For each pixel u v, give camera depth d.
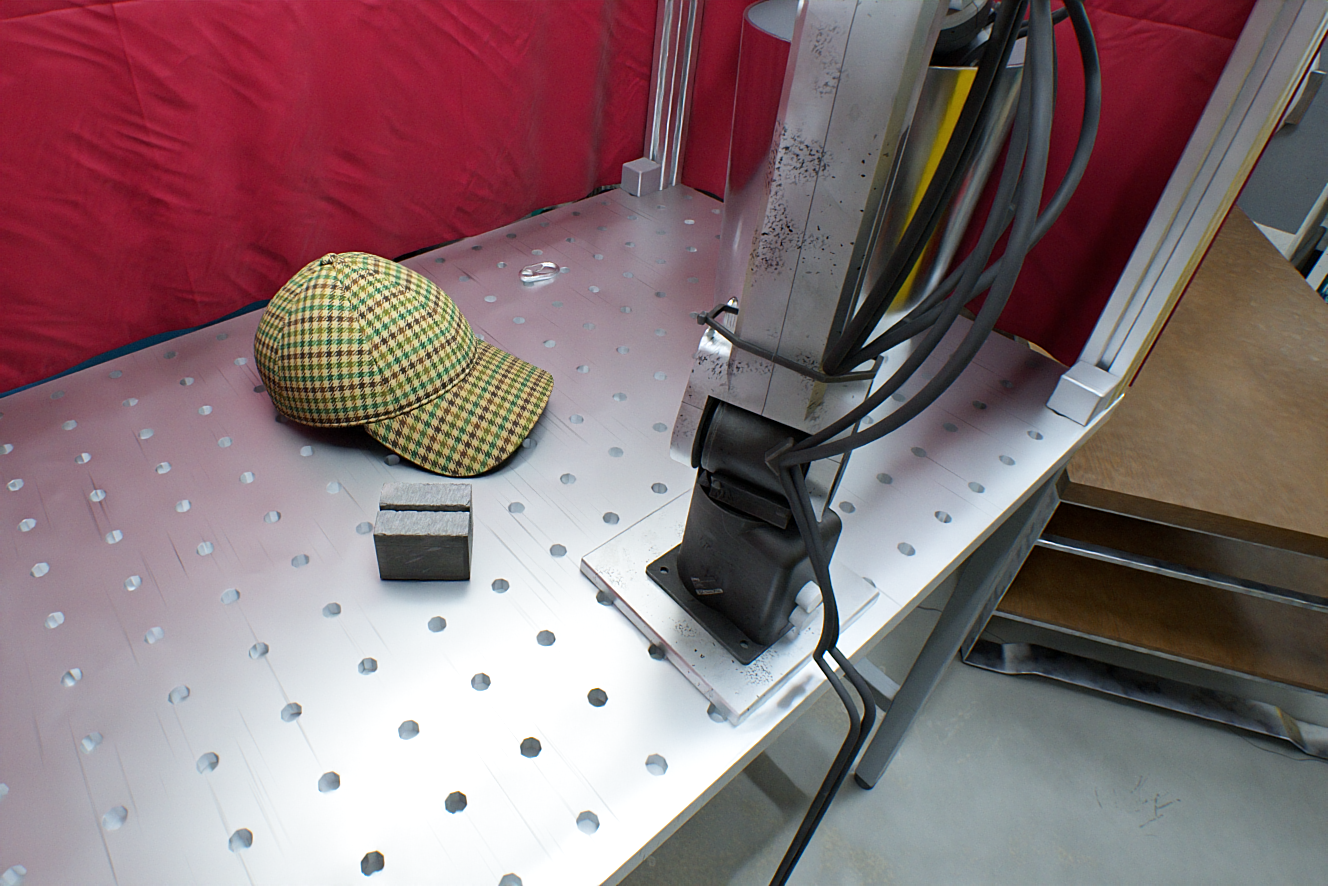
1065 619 1.189
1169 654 1.148
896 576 0.536
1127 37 0.609
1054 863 1.054
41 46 0.590
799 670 0.475
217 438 0.647
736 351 0.409
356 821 0.407
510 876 0.390
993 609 1.216
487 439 0.613
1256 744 1.184
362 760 0.433
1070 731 1.208
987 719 1.227
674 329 0.780
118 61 0.627
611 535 0.566
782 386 0.403
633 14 0.937
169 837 0.399
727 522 0.452
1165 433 1.123
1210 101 0.545
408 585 0.529
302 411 0.626
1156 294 0.617
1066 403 0.669
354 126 0.782
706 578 0.485
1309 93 1.618
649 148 1.034
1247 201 1.800
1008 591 1.233
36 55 0.590
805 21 0.311
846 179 0.332
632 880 1.045
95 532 0.564
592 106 0.956
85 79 0.623
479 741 0.442
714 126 0.995
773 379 0.404
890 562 0.546
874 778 1.110
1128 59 0.615
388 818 0.408
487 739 0.443
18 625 0.500
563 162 0.979
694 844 1.081
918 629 1.362
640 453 0.635
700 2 0.921
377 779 0.425
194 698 0.462
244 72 0.690
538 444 0.643
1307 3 0.484
